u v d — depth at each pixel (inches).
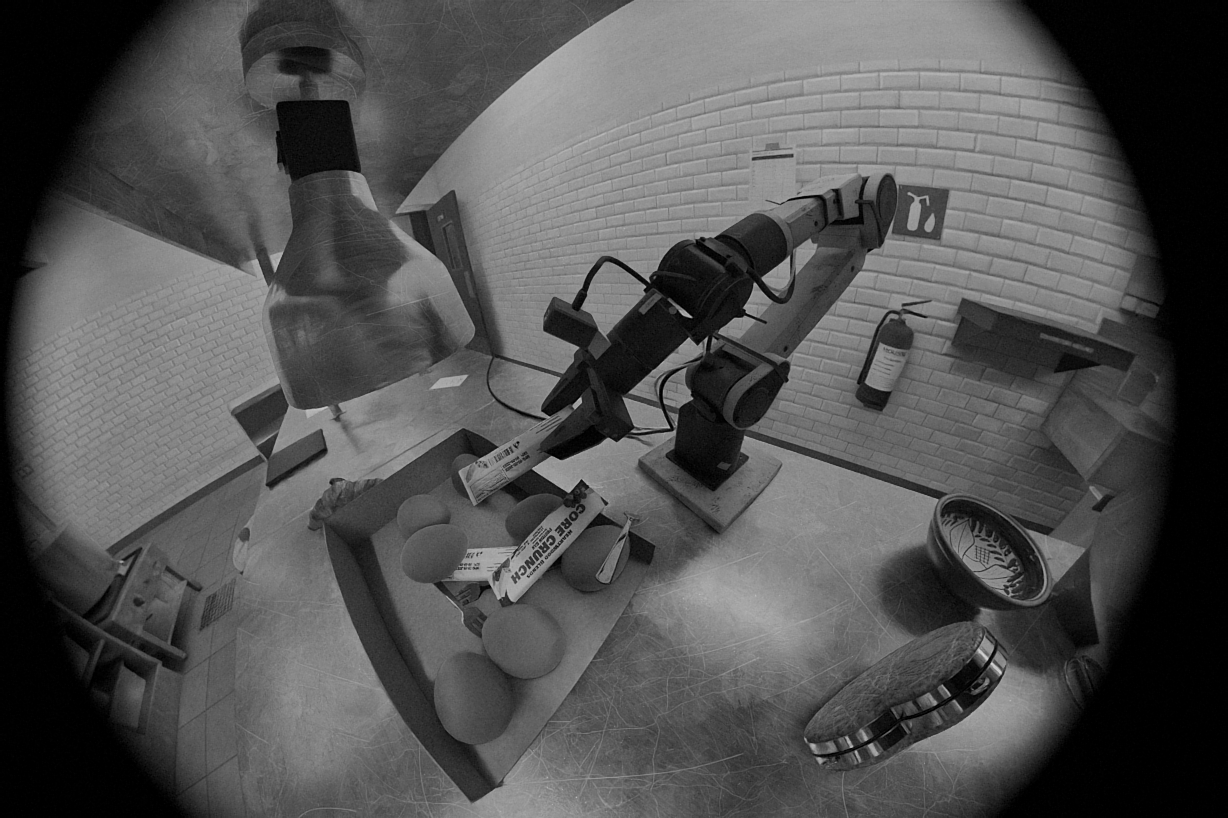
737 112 32.36
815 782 2.83
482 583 9.74
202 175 4.37
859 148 24.33
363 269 5.08
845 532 9.22
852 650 5.45
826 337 41.53
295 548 10.62
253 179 6.63
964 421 27.82
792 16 18.18
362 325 5.22
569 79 45.15
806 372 46.84
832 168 28.44
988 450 25.31
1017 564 3.89
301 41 2.30
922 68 12.46
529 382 26.70
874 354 33.63
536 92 51.52
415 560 8.09
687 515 11.89
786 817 2.35
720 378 10.61
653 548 9.65
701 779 3.74
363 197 5.56
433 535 9.02
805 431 51.73
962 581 4.52
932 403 31.45
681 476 13.26
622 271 65.17
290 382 4.95
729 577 8.98
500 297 107.44
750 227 7.47
